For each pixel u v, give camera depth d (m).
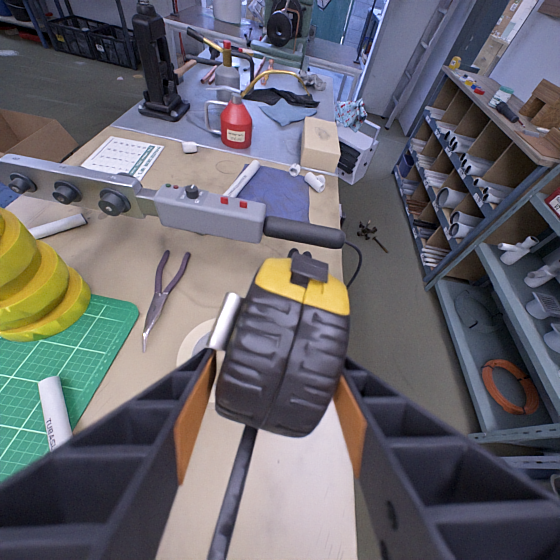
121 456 0.052
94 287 0.416
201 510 0.282
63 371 0.334
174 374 0.083
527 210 1.273
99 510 0.055
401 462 0.058
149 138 0.705
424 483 0.060
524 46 1.734
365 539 0.918
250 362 0.075
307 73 1.338
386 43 3.025
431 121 2.028
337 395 0.089
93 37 2.858
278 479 0.311
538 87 1.354
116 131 0.696
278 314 0.079
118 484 0.054
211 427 0.330
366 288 1.634
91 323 0.377
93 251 0.456
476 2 2.351
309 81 1.231
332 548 0.283
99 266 0.440
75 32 2.796
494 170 1.398
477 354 1.341
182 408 0.067
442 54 2.774
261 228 0.402
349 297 1.565
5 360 0.330
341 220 0.881
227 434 0.329
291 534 0.284
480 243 1.328
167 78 0.766
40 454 0.283
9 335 0.328
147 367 0.359
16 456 0.279
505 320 1.521
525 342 1.020
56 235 0.462
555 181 1.144
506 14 4.923
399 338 1.453
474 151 1.591
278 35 1.396
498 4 2.447
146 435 0.069
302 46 1.737
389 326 1.490
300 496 0.305
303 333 0.078
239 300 0.093
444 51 2.744
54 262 0.328
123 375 0.347
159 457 0.054
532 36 1.686
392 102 3.382
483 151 1.586
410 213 2.062
